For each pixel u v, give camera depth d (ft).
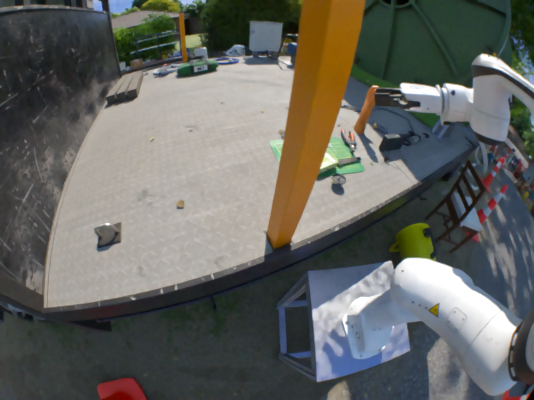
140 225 1.684
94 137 2.746
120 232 1.597
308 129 0.756
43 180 1.498
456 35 1.836
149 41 16.366
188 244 1.599
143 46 16.206
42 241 1.292
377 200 2.003
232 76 4.661
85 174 2.118
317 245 1.747
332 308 1.787
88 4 2.222
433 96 0.863
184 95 3.734
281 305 3.409
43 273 1.152
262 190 2.030
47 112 1.562
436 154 2.925
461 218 3.662
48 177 1.613
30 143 1.242
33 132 1.289
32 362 1.512
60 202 1.775
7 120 0.781
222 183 2.074
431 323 0.632
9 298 0.538
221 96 3.652
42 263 1.188
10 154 0.891
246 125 2.876
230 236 1.673
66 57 1.814
